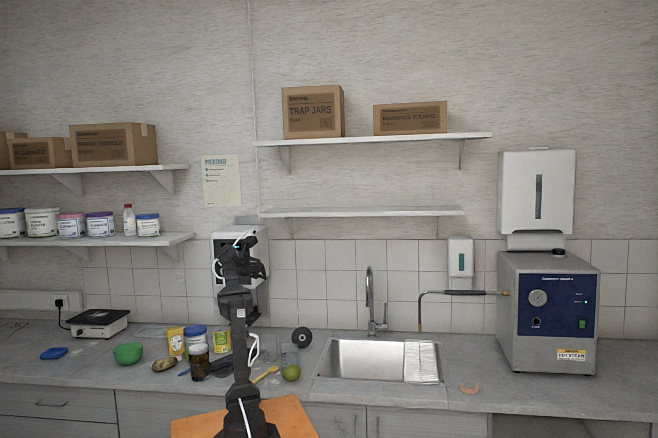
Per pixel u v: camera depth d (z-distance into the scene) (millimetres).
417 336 2116
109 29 2222
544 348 1691
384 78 2033
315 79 2086
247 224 2221
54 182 2399
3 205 2474
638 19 1830
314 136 1900
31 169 2116
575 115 1921
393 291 2158
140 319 2419
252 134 2175
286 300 2259
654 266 1944
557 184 1855
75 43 2264
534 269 1659
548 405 1508
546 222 1883
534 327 1683
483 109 1980
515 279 1673
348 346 2104
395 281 2150
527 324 1685
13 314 2568
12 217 2256
